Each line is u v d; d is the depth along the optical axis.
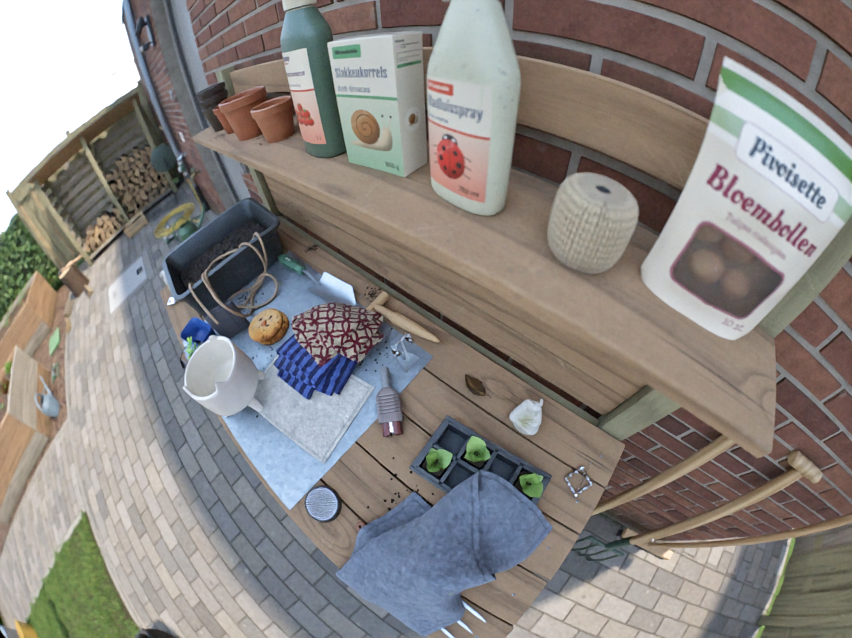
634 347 0.210
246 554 0.974
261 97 0.470
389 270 0.759
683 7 0.124
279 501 0.472
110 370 1.514
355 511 0.473
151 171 2.725
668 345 0.210
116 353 1.613
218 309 0.633
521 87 0.269
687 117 0.180
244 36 0.496
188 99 1.330
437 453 0.484
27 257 1.499
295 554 1.014
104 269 2.305
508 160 0.259
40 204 1.480
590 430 0.555
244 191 1.884
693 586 0.761
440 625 0.332
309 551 1.032
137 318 1.832
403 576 0.339
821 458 0.217
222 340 0.534
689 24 0.134
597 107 0.235
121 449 1.169
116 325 1.790
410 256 0.651
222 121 0.544
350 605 0.887
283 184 0.845
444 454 0.478
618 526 1.060
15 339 1.177
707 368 0.194
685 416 0.451
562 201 0.226
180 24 0.847
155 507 1.009
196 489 1.137
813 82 0.073
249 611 0.784
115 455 1.133
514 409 0.563
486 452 0.481
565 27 0.214
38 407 0.946
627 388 0.469
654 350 0.208
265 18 0.417
